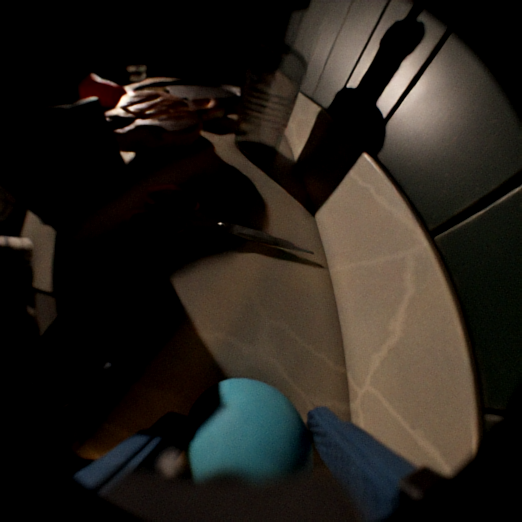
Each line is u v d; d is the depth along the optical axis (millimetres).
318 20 124
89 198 104
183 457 52
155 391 68
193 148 185
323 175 154
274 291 120
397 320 70
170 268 107
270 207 162
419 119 55
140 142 132
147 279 99
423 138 56
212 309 103
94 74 1627
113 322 79
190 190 147
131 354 74
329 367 101
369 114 91
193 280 108
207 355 88
